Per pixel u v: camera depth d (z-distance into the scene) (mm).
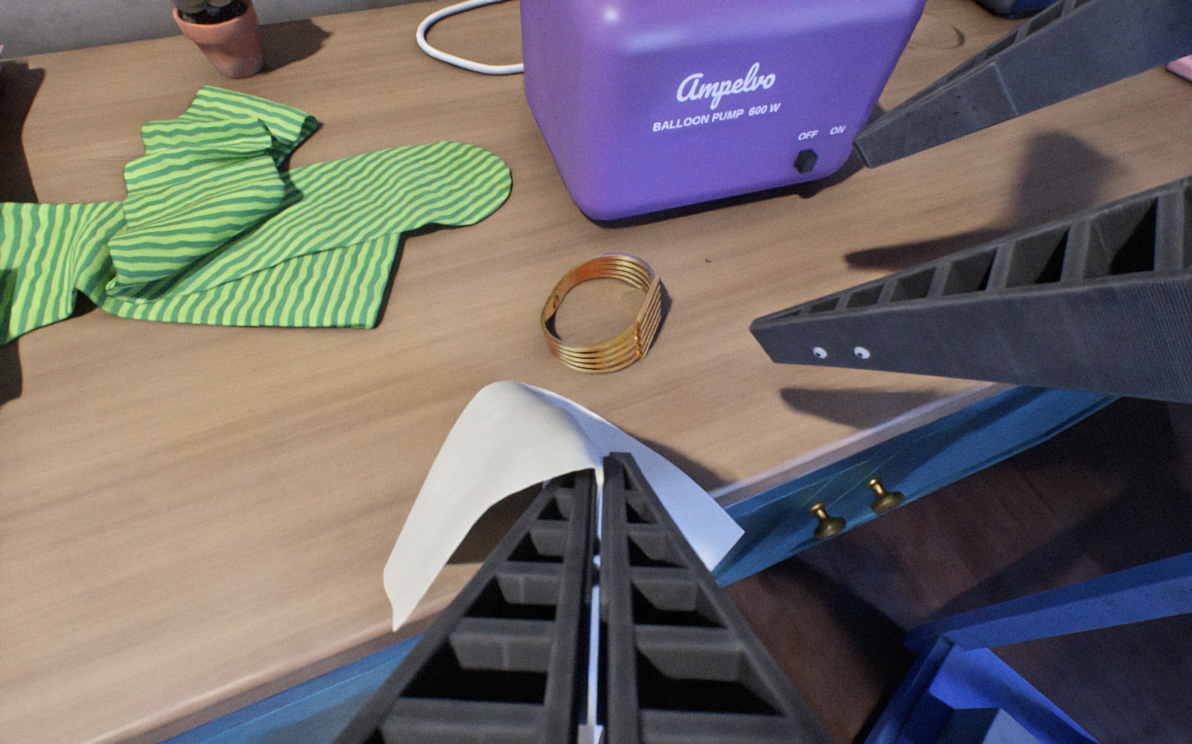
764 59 239
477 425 167
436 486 160
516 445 99
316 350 255
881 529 1118
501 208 310
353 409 240
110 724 176
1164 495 1191
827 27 237
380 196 304
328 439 232
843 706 949
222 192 279
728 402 251
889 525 1123
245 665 187
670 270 292
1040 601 720
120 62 364
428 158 326
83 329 254
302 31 395
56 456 222
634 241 302
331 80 366
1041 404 677
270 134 310
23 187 300
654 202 290
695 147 267
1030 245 96
